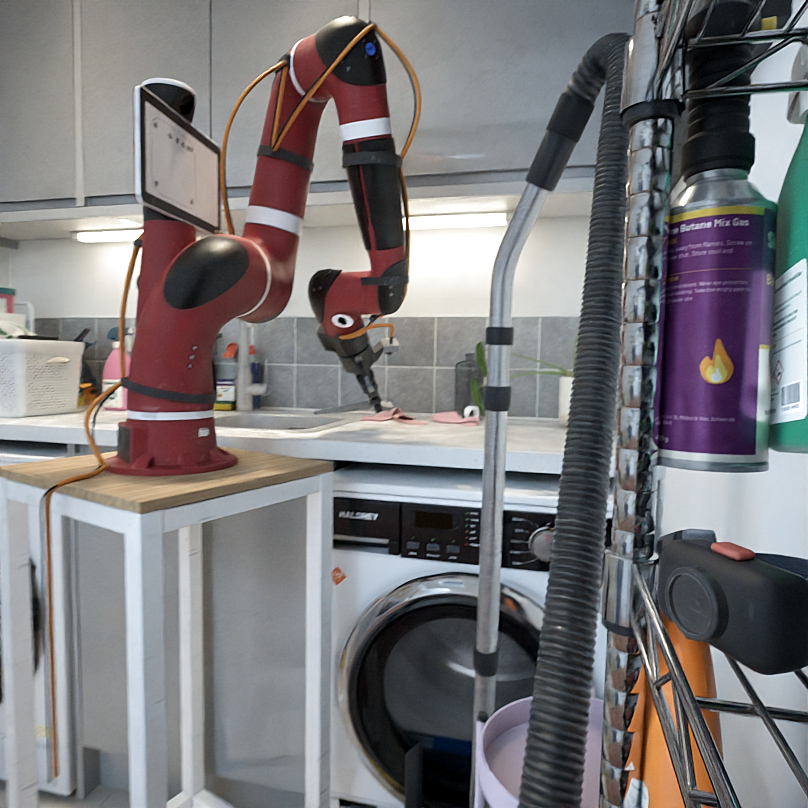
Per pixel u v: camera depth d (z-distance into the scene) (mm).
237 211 1662
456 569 1085
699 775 338
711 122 348
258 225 1080
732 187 339
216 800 1251
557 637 481
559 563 509
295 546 1236
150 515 740
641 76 338
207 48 1503
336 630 1159
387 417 1643
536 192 774
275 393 1915
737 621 228
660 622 274
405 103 1386
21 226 1897
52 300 2120
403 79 1384
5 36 1656
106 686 1383
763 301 336
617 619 361
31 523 1381
